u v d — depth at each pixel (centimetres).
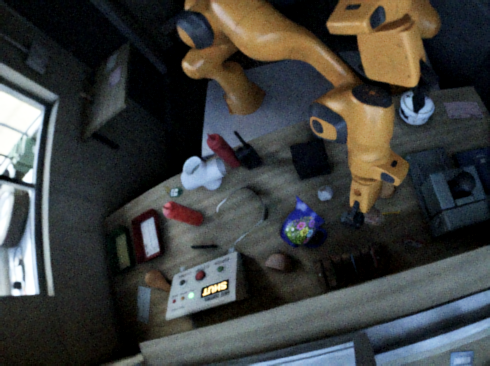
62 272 67.2
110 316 86.4
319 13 150.4
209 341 55.5
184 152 167.3
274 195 79.6
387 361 45.9
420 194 70.3
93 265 83.1
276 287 79.9
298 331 52.4
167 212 67.1
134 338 89.2
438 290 48.3
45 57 52.0
